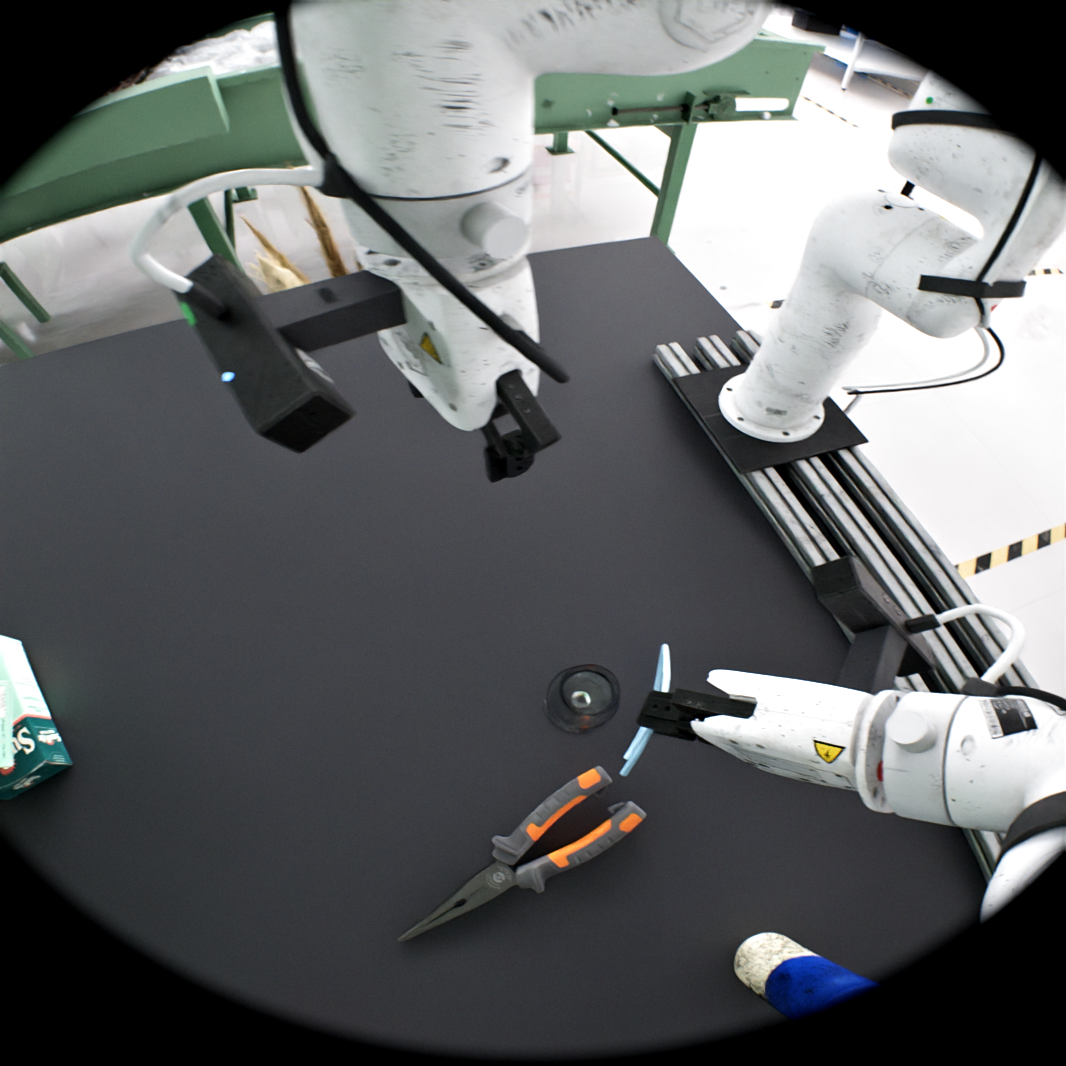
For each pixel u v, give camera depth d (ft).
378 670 1.783
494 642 1.840
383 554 2.004
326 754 1.641
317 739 1.664
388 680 1.767
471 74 0.483
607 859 1.502
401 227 0.577
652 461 2.246
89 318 6.073
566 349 2.580
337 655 1.806
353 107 0.506
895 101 10.853
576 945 1.377
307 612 1.882
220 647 1.808
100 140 3.380
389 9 0.403
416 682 1.766
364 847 1.504
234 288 0.748
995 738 0.718
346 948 1.354
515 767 1.636
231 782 1.584
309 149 0.582
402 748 1.658
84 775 1.564
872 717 0.876
